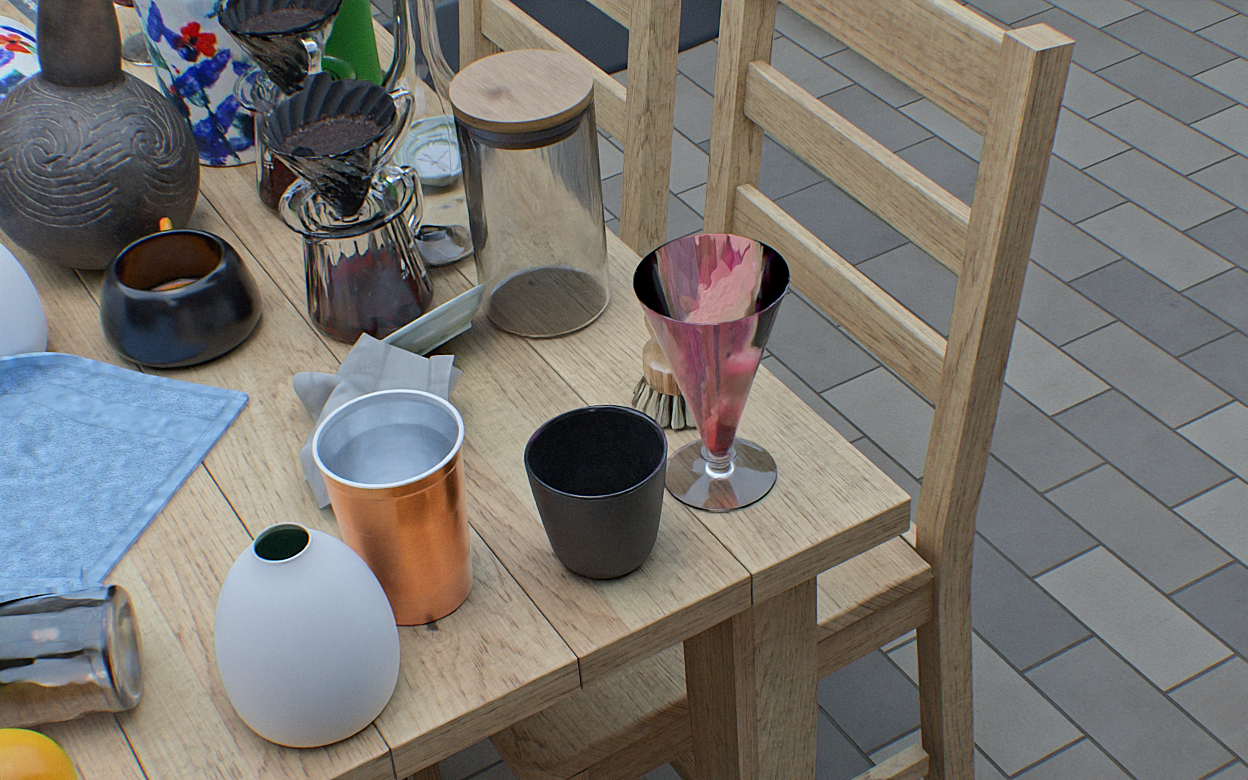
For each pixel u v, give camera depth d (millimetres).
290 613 999
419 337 1276
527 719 1416
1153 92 2936
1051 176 2772
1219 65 2984
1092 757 1918
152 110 1398
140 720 1082
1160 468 2253
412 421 1115
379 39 1725
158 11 1474
